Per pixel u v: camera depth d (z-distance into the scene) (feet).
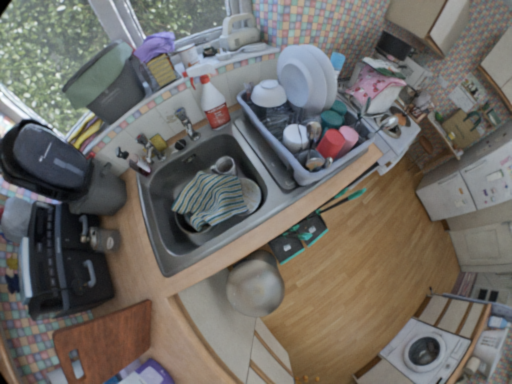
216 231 1.792
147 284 1.097
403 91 2.396
